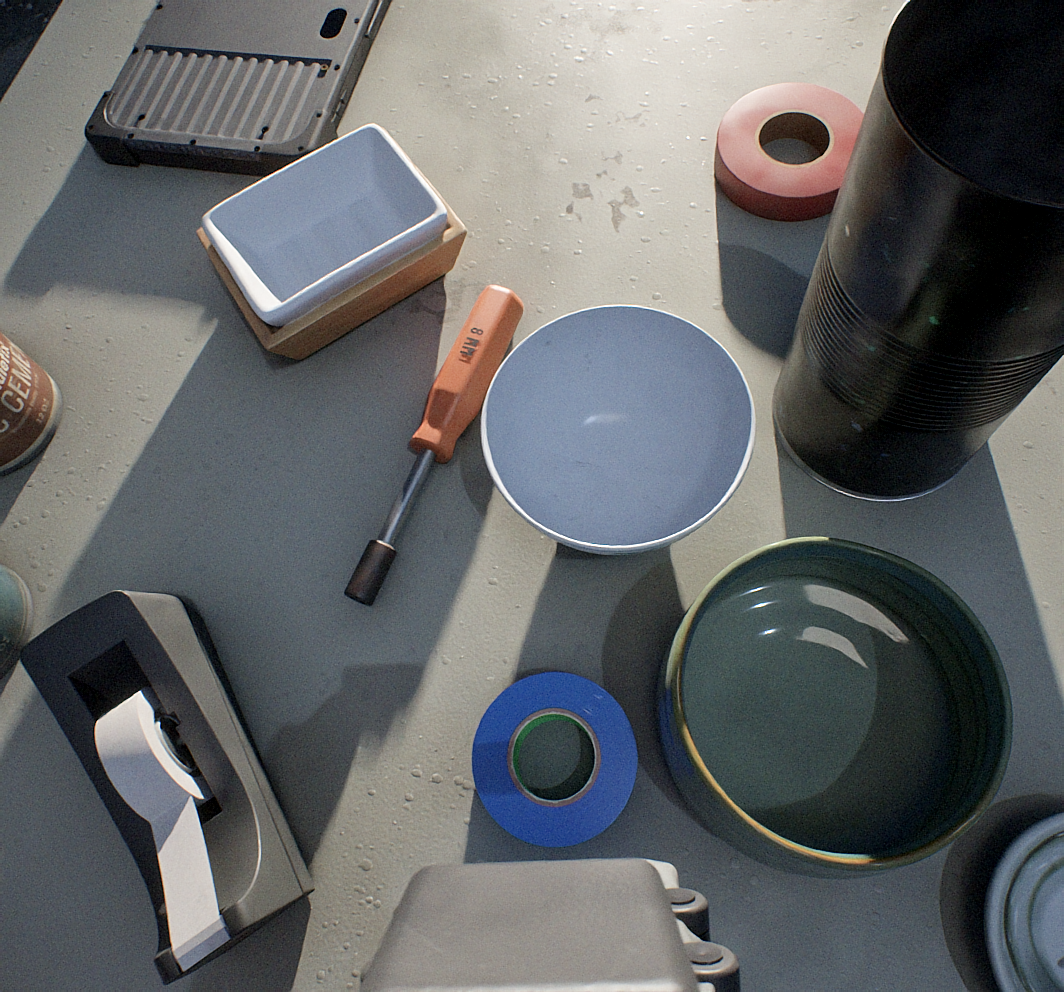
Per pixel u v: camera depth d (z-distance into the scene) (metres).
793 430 0.393
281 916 0.353
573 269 0.467
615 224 0.476
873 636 0.355
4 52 1.928
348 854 0.360
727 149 0.464
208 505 0.433
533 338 0.380
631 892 0.092
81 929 0.360
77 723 0.343
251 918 0.295
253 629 0.404
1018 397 0.316
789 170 0.454
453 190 0.499
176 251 0.503
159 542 0.428
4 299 0.503
